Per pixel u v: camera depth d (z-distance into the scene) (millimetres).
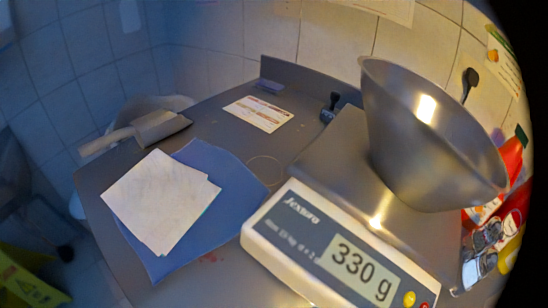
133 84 922
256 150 363
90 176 331
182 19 727
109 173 336
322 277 140
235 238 246
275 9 432
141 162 323
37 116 619
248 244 197
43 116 643
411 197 133
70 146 822
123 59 807
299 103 486
